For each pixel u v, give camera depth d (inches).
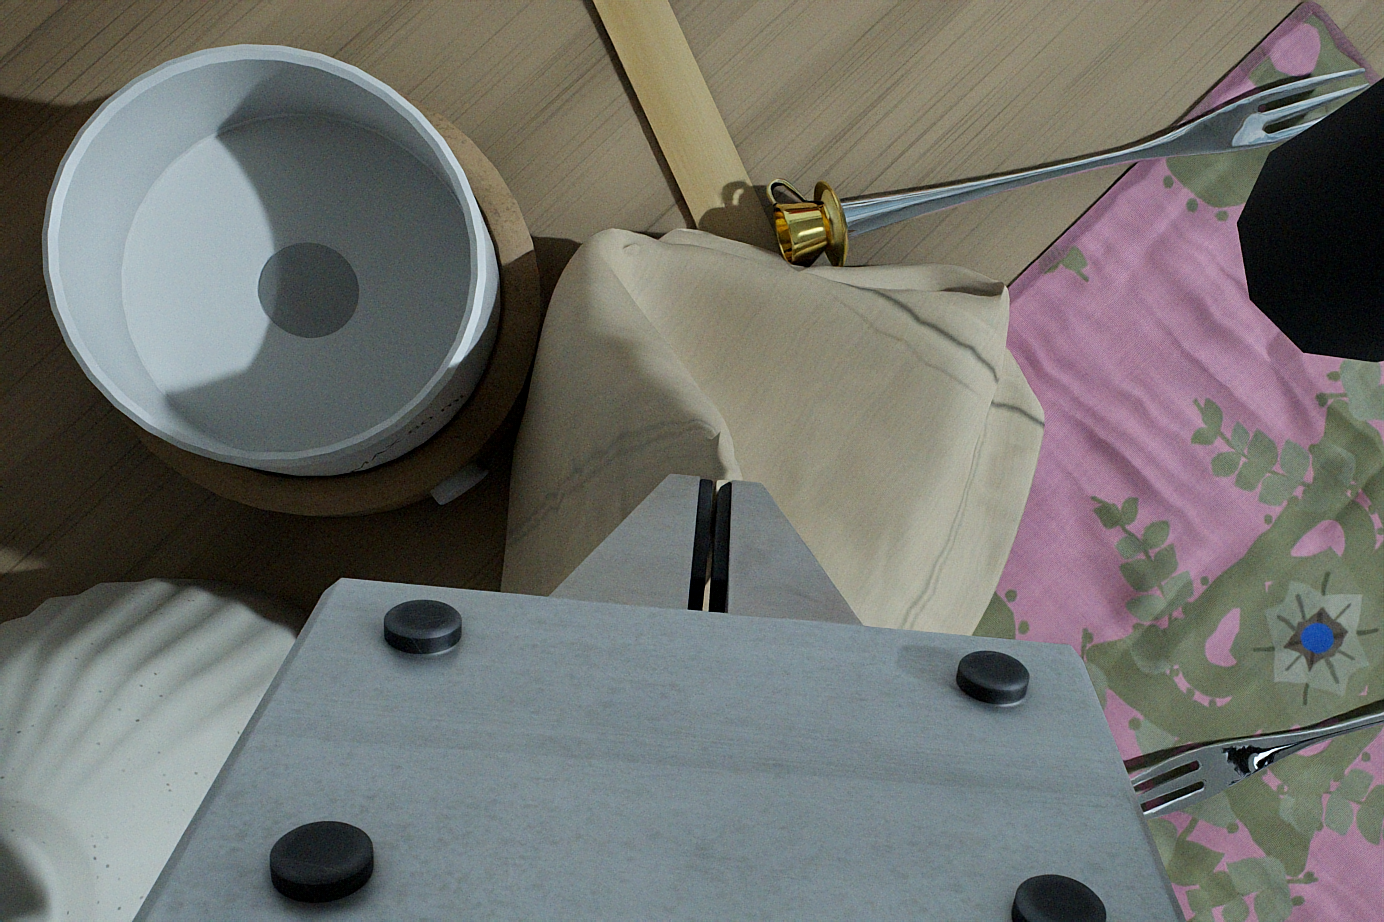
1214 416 15.25
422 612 4.34
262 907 3.22
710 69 14.30
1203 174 15.13
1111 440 15.07
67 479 13.44
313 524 13.82
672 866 3.54
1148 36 15.03
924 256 14.71
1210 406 15.24
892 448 13.94
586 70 14.10
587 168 14.13
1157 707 15.25
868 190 14.60
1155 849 3.95
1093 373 15.01
